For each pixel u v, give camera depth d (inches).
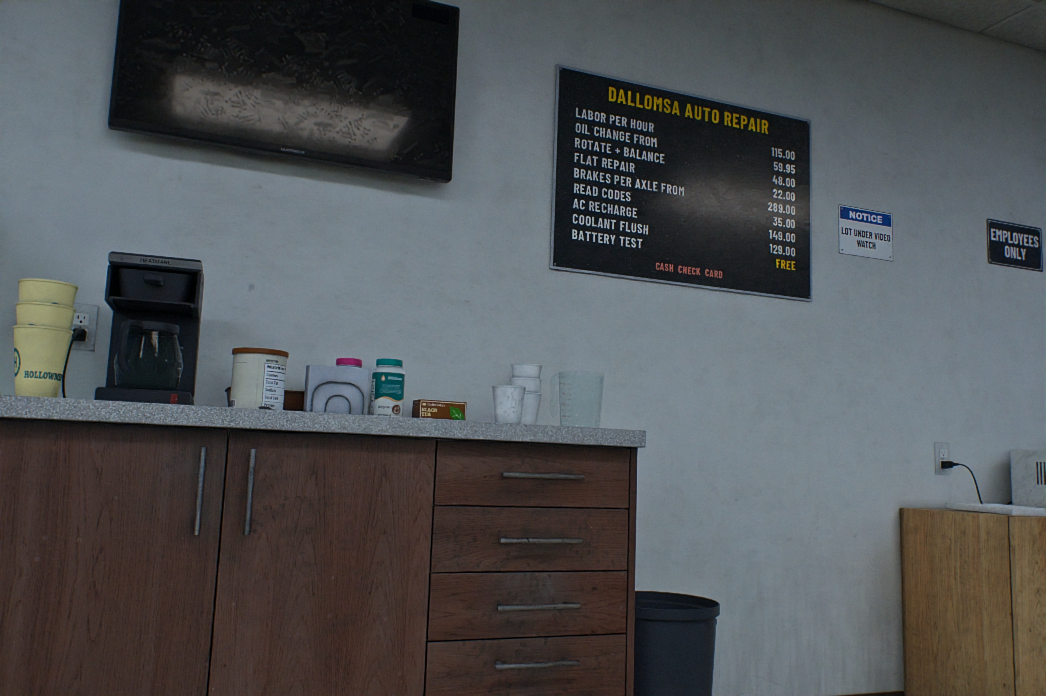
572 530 81.79
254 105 93.81
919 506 126.77
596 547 82.52
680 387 113.90
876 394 126.03
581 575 81.64
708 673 94.10
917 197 133.14
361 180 100.87
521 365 98.69
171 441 69.69
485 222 106.10
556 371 107.51
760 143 122.64
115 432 68.26
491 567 78.46
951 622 115.76
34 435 66.18
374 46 99.60
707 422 114.87
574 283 109.74
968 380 133.02
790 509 118.30
